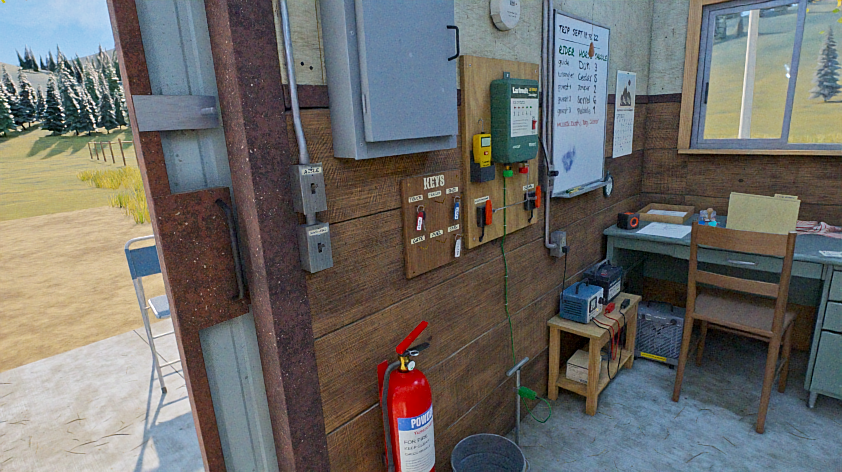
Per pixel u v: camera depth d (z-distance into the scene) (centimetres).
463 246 152.7
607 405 212.4
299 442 111.8
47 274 468.7
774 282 246.1
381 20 98.0
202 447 108.1
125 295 394.3
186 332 100.0
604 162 236.8
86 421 219.6
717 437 187.4
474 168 144.9
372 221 120.3
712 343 263.0
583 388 209.2
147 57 91.0
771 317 193.6
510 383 191.7
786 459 173.3
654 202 286.6
